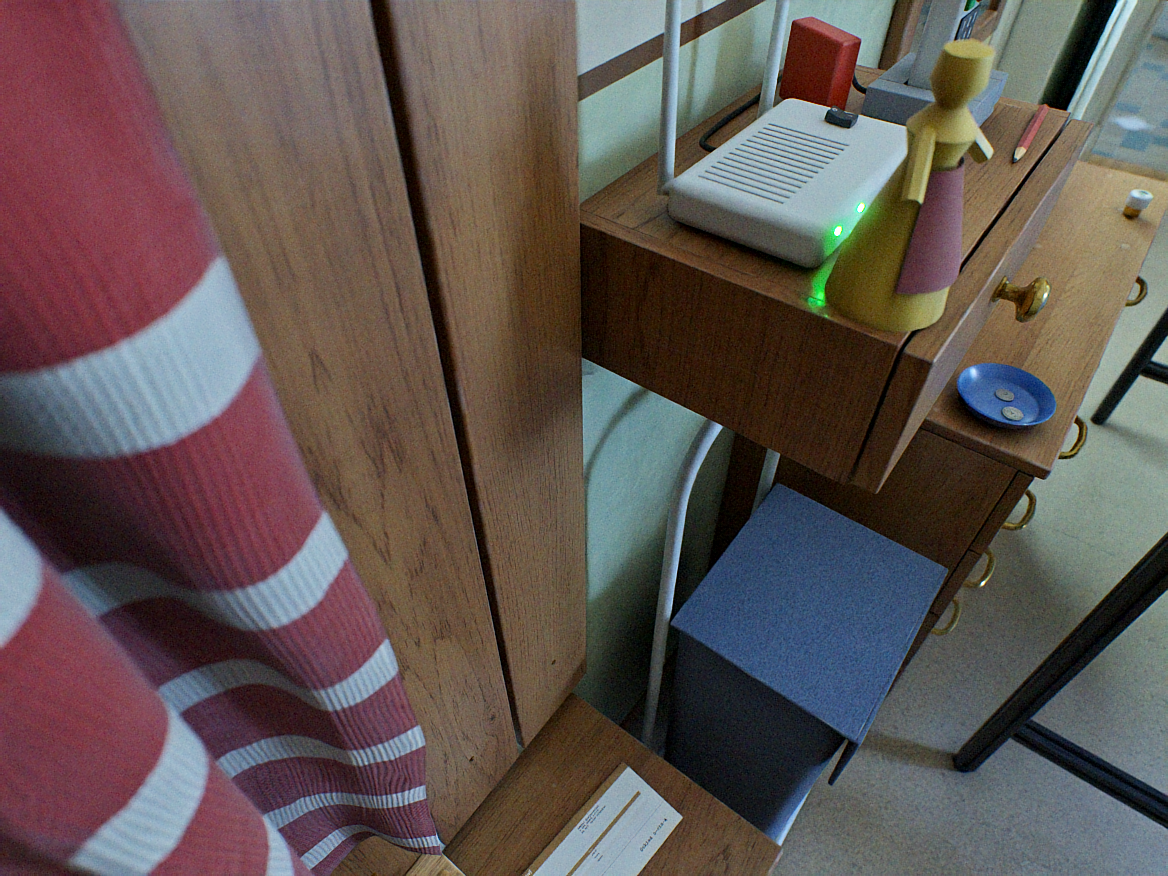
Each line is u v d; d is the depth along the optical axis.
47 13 0.146
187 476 0.201
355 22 0.284
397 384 0.397
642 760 0.952
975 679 1.489
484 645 0.640
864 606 0.879
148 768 0.203
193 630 0.297
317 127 0.290
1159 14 2.507
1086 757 1.171
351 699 0.344
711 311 0.471
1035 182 0.531
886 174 0.476
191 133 0.253
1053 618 1.580
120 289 0.165
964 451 0.878
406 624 0.517
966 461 0.885
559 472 0.607
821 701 0.799
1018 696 1.155
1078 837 1.286
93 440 0.181
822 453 0.484
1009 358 0.955
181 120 0.249
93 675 0.181
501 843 0.887
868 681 0.814
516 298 0.449
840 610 0.875
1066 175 0.596
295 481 0.244
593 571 0.875
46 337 0.158
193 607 0.270
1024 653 1.526
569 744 0.968
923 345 0.406
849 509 1.055
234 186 0.274
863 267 0.400
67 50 0.151
